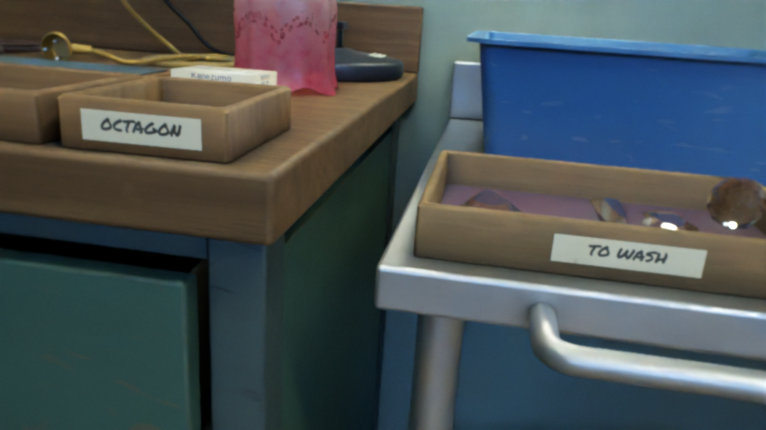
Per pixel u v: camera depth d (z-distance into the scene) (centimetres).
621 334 37.4
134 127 35.5
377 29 91.4
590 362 32.1
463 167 54.6
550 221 38.1
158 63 79.8
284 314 47.5
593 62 58.1
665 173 52.0
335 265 63.3
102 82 42.1
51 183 36.5
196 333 42.4
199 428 44.7
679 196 52.2
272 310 43.1
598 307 37.1
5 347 43.8
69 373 43.5
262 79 53.3
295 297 50.0
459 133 82.6
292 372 51.7
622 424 105.0
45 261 41.8
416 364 45.0
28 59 66.5
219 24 95.2
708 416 102.0
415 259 40.1
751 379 31.1
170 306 40.5
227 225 35.3
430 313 39.1
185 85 45.9
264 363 43.0
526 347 104.0
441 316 39.1
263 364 43.0
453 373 44.7
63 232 43.1
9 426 45.9
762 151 58.8
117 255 73.7
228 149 35.1
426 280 38.5
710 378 31.3
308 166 40.4
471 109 92.8
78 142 36.4
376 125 63.3
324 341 62.3
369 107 59.4
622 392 103.3
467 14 90.4
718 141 59.1
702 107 58.1
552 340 33.3
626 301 36.7
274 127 42.4
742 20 84.6
